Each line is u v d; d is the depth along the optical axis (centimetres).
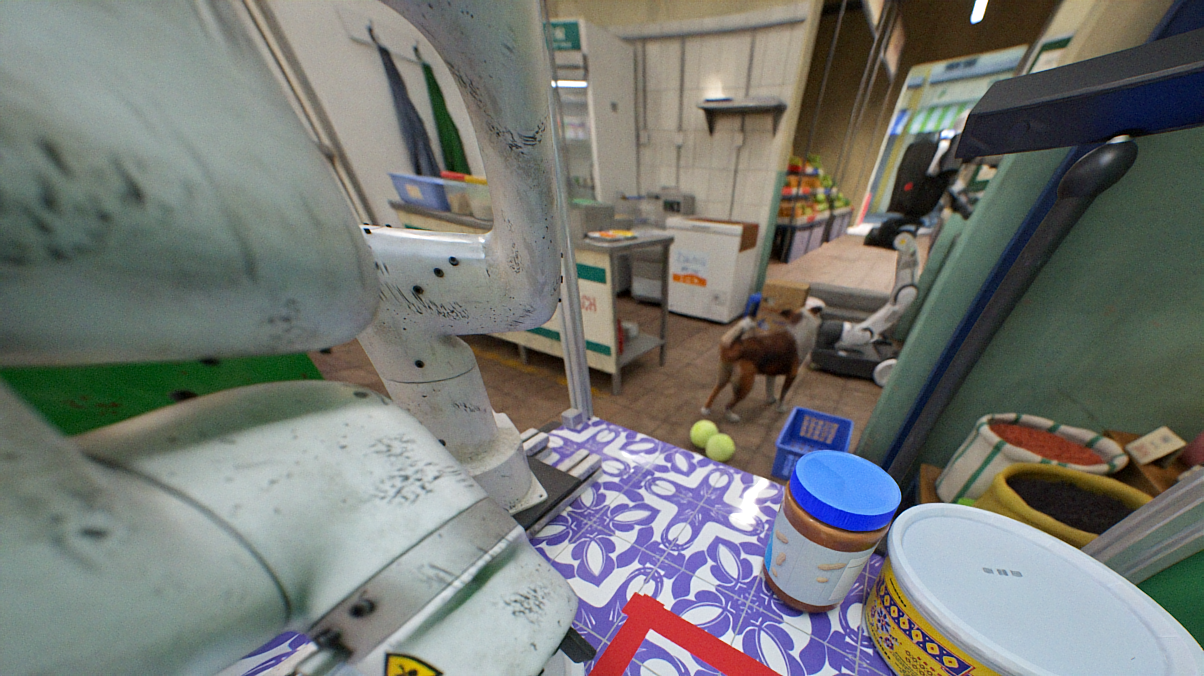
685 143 372.5
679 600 41.1
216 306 10.8
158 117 9.8
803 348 211.3
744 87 332.0
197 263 10.2
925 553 33.5
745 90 332.5
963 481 119.8
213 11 11.0
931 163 215.4
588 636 37.4
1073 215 28.0
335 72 288.3
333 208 12.8
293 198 11.6
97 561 9.4
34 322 9.3
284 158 11.6
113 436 11.6
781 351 204.4
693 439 194.3
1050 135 27.6
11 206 8.5
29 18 8.9
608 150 362.0
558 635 17.3
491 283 30.8
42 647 9.3
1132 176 102.9
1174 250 105.9
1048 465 96.8
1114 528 40.4
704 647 37.1
